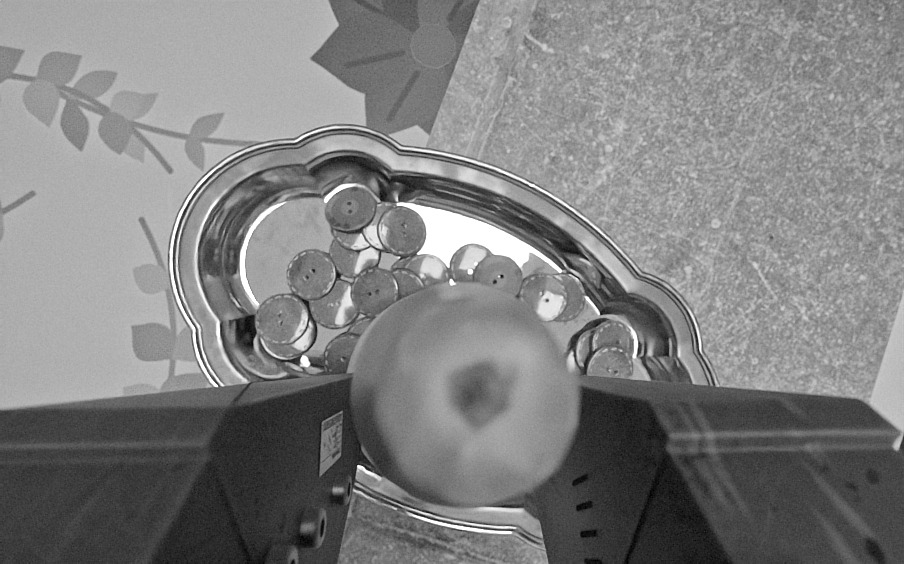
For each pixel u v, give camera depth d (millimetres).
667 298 225
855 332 257
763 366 253
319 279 227
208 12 234
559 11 249
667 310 225
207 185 207
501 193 220
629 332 239
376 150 215
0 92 226
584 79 249
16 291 224
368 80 239
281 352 226
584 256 229
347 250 231
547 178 246
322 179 229
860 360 257
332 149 214
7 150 226
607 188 249
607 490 60
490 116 245
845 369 256
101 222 228
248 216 229
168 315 229
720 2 256
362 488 210
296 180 226
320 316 229
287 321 223
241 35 235
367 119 239
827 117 259
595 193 248
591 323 245
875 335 258
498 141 245
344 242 227
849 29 261
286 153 212
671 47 253
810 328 255
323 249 234
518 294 237
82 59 229
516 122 246
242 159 209
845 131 260
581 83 249
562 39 249
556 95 248
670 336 228
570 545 78
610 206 248
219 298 216
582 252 227
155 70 232
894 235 260
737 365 251
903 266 260
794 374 254
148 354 228
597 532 64
